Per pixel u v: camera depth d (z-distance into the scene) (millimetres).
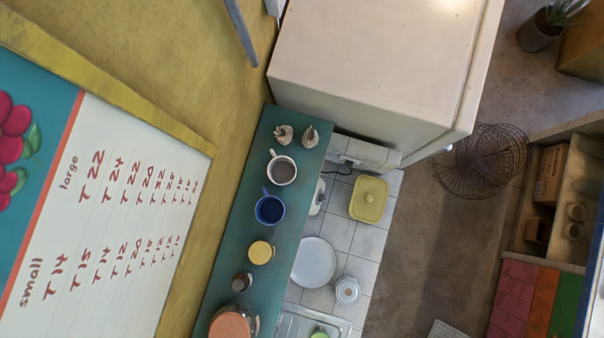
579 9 2851
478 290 2614
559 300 1910
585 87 2781
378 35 1128
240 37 771
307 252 1771
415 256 2641
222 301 1194
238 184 1237
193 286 1044
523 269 2290
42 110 320
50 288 399
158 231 642
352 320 1745
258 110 1216
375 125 1296
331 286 1763
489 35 1132
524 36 2723
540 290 2078
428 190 2694
